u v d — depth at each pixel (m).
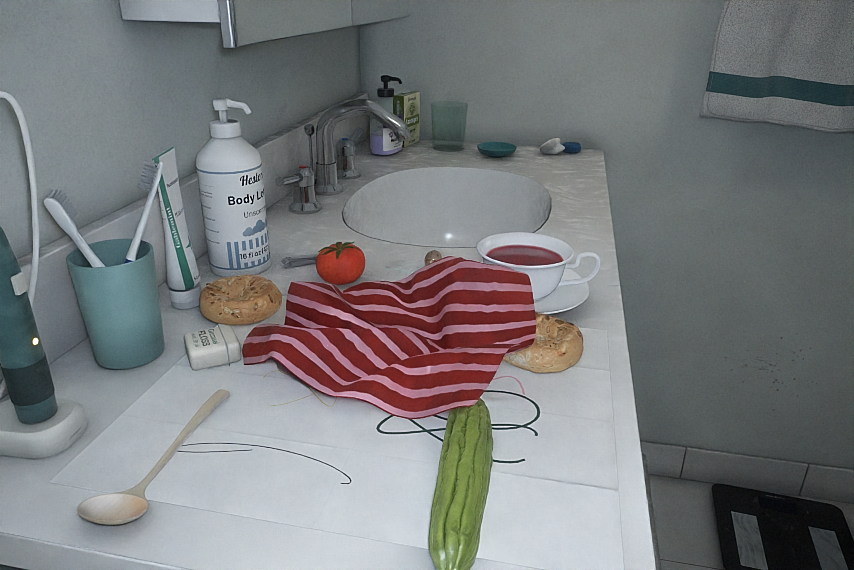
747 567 1.449
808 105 1.253
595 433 0.529
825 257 1.443
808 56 1.217
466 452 0.447
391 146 1.361
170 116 0.798
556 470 0.488
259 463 0.492
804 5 1.195
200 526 0.435
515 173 1.252
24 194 0.592
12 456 0.495
